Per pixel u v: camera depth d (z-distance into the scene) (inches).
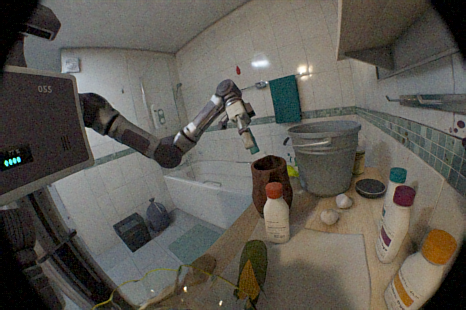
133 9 35.90
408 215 6.06
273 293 8.34
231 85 17.58
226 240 15.07
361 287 6.38
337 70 40.34
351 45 11.79
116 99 57.41
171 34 60.78
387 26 6.95
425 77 6.02
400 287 3.92
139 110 66.93
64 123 9.29
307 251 11.26
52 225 9.83
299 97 51.13
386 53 11.22
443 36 3.28
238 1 46.94
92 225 46.43
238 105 16.22
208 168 88.52
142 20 43.59
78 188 43.90
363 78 24.98
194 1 42.29
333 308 5.91
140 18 42.00
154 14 42.83
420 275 3.01
